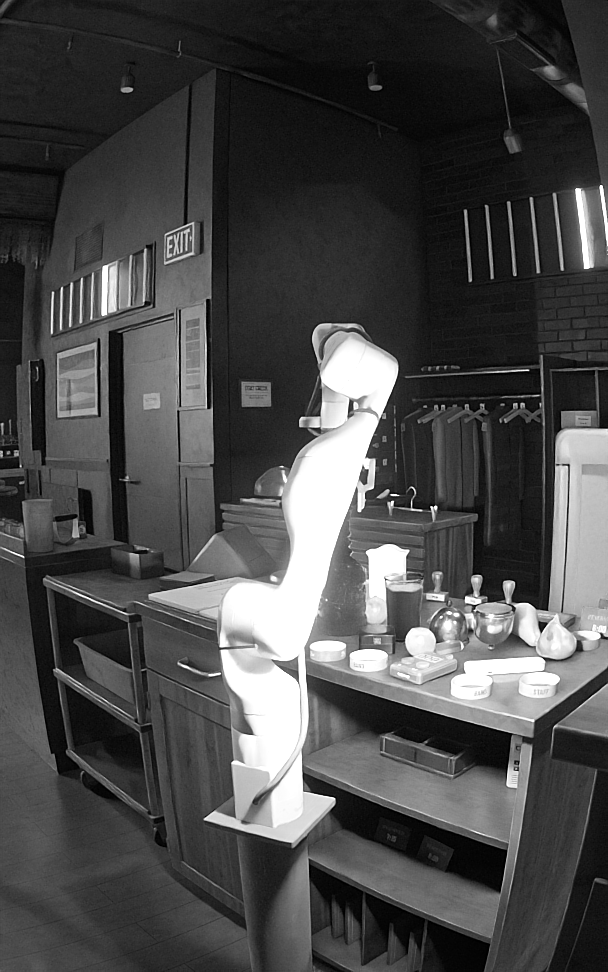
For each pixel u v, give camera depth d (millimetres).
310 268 4428
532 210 4489
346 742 1474
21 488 7611
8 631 2673
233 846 1551
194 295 4033
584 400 4407
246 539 3523
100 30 3127
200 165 3946
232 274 4009
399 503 4373
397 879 1275
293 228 4315
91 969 1342
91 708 2629
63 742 2534
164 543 4577
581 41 856
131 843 2049
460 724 1536
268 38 3457
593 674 1099
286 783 881
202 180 3936
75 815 2199
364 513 3400
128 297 4570
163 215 4251
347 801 1510
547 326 4573
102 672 2212
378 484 4936
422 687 1114
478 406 5039
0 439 7647
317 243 4462
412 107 4497
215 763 1564
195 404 4059
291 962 897
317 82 4101
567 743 619
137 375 4709
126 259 4567
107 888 1760
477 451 4967
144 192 4418
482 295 4930
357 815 1538
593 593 2682
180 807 1712
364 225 4764
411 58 3717
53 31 3024
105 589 2208
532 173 4500
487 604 1296
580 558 2693
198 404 4037
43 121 4277
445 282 5154
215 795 1580
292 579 875
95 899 1690
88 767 2267
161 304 4294
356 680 1196
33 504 2504
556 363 4222
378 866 1332
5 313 8001
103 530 5026
